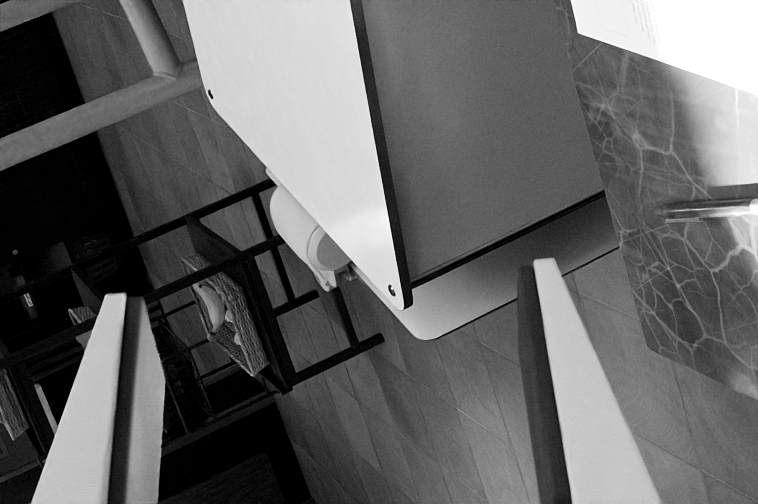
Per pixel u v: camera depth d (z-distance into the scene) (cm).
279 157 141.2
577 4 94.4
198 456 617.6
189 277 419.9
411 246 124.6
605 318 303.6
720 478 284.2
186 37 526.2
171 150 622.6
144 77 615.9
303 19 119.4
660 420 298.5
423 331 135.0
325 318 502.2
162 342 622.2
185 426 597.5
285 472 635.4
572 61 98.2
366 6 111.9
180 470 614.7
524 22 120.7
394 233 120.3
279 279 539.1
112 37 644.8
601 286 299.6
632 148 95.3
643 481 14.5
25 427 414.5
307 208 139.3
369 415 500.0
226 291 433.0
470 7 117.1
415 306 138.1
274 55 130.2
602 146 98.9
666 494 309.4
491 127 123.6
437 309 137.3
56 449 15.1
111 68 673.4
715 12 81.0
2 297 450.8
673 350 100.8
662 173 93.1
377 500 537.0
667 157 91.8
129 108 396.3
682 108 88.0
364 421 509.1
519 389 363.3
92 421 15.4
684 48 85.1
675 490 304.7
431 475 461.3
